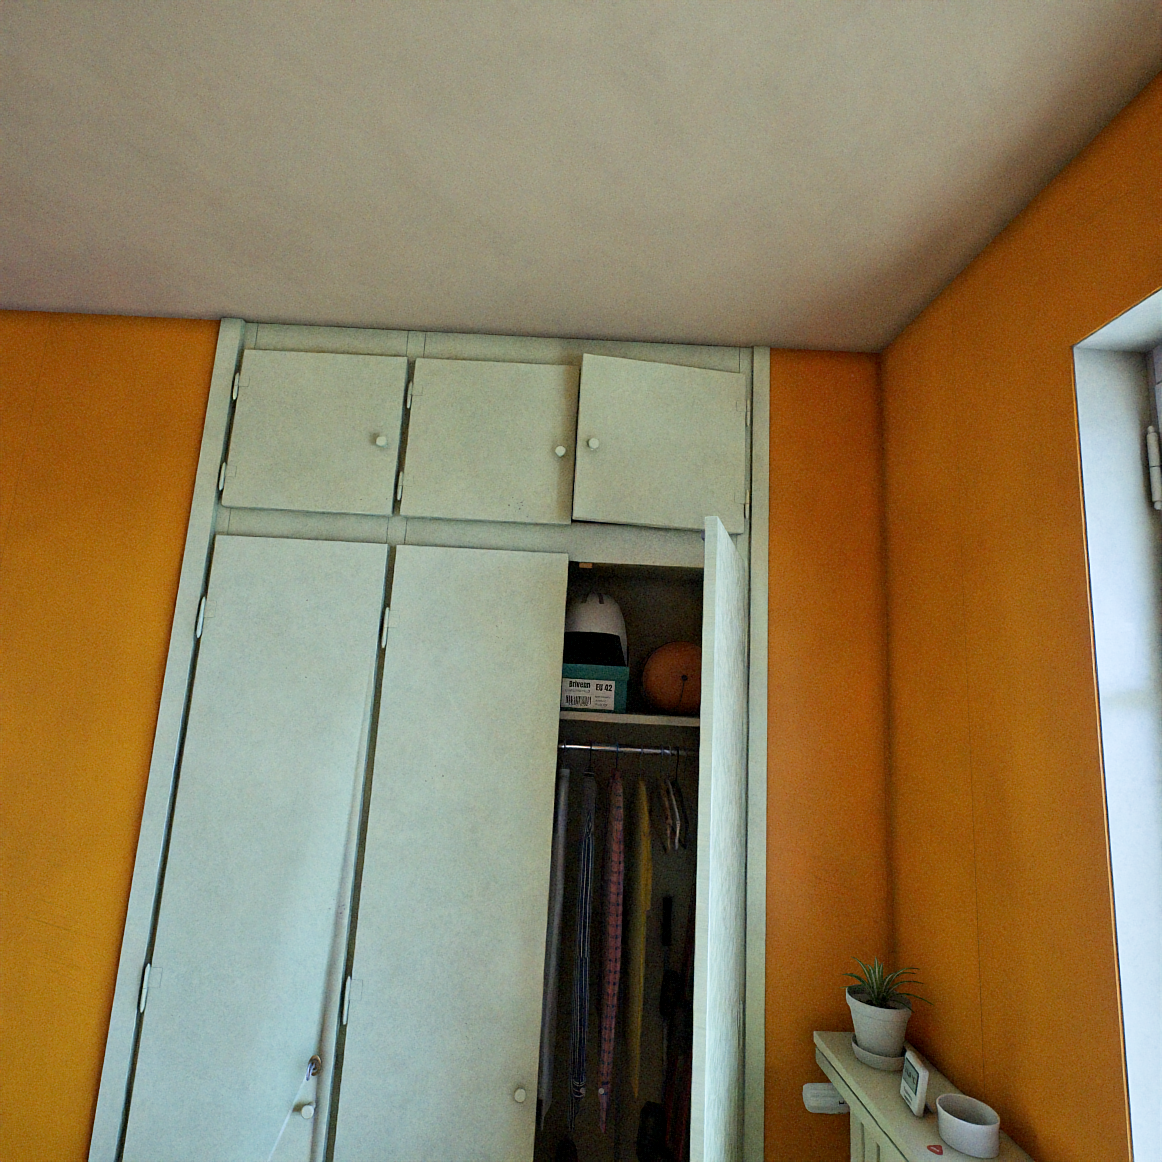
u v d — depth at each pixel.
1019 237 1.223
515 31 0.944
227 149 1.183
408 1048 1.434
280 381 1.693
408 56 0.990
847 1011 1.466
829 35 0.924
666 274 1.460
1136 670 0.998
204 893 1.488
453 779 1.528
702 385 1.669
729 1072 1.303
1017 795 1.138
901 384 1.612
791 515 1.656
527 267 1.462
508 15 0.922
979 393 1.310
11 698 1.585
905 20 0.899
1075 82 0.972
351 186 1.254
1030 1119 1.063
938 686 1.383
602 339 1.737
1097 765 0.980
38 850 1.527
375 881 1.491
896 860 1.500
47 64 1.036
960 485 1.352
